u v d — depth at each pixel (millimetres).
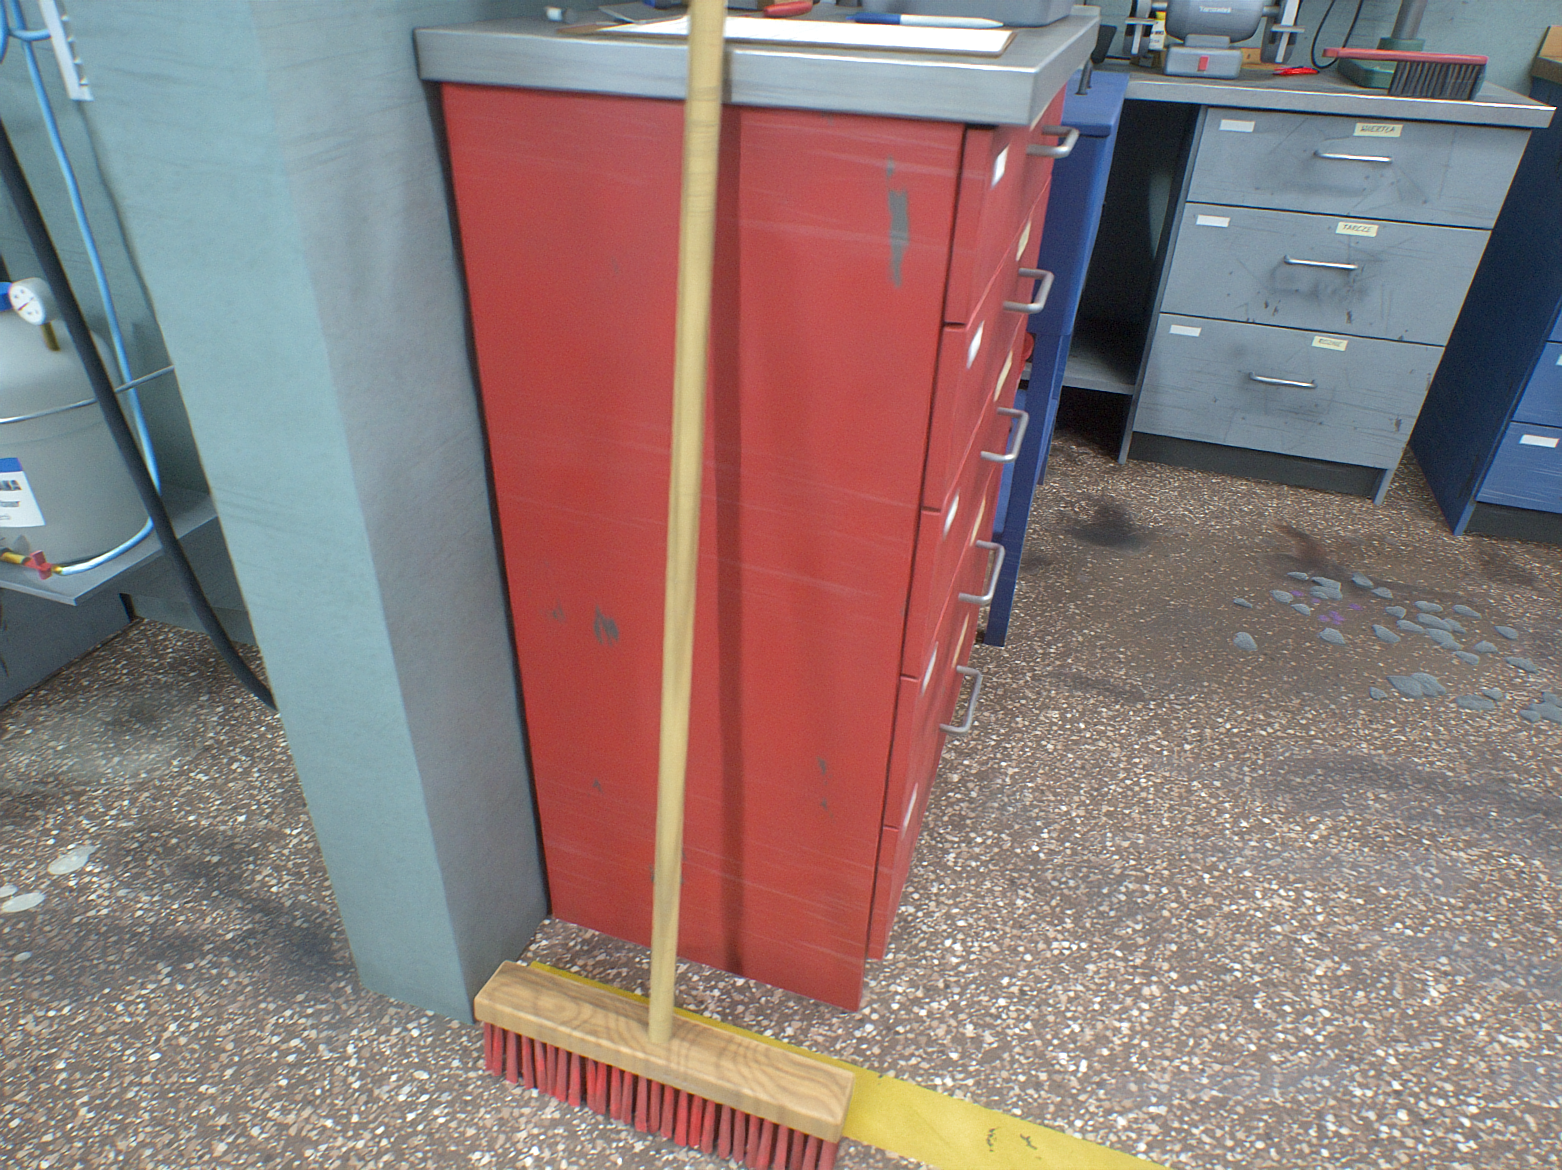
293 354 732
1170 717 1655
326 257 704
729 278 770
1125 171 2645
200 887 1303
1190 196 2118
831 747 980
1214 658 1799
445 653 945
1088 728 1625
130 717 1577
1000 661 1772
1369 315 2123
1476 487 2152
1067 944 1269
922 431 783
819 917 1113
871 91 660
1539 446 2056
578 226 788
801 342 777
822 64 661
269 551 849
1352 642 1855
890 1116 1075
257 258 698
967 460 939
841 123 687
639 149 741
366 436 780
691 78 667
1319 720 1660
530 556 979
